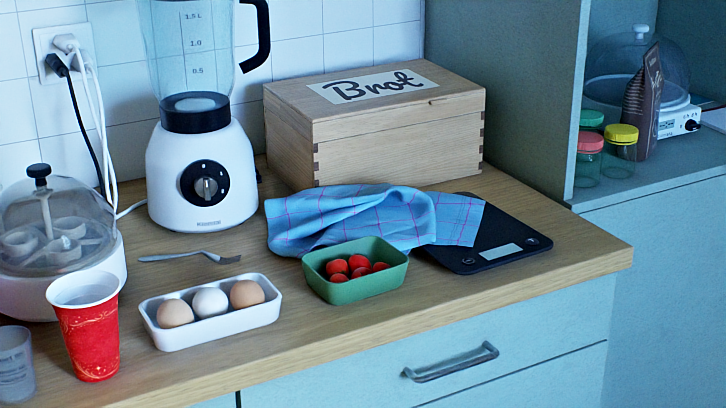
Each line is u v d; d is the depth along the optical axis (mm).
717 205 1644
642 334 1679
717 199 1638
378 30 1692
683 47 1956
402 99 1474
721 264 1715
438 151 1525
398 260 1253
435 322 1206
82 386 1048
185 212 1361
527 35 1476
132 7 1463
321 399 1196
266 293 1192
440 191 1519
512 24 1504
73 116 1483
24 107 1441
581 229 1391
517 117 1545
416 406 1290
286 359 1111
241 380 1090
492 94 1595
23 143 1461
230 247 1348
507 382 1357
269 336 1137
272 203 1405
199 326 1104
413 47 1742
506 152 1594
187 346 1111
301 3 1599
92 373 1044
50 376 1066
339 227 1362
